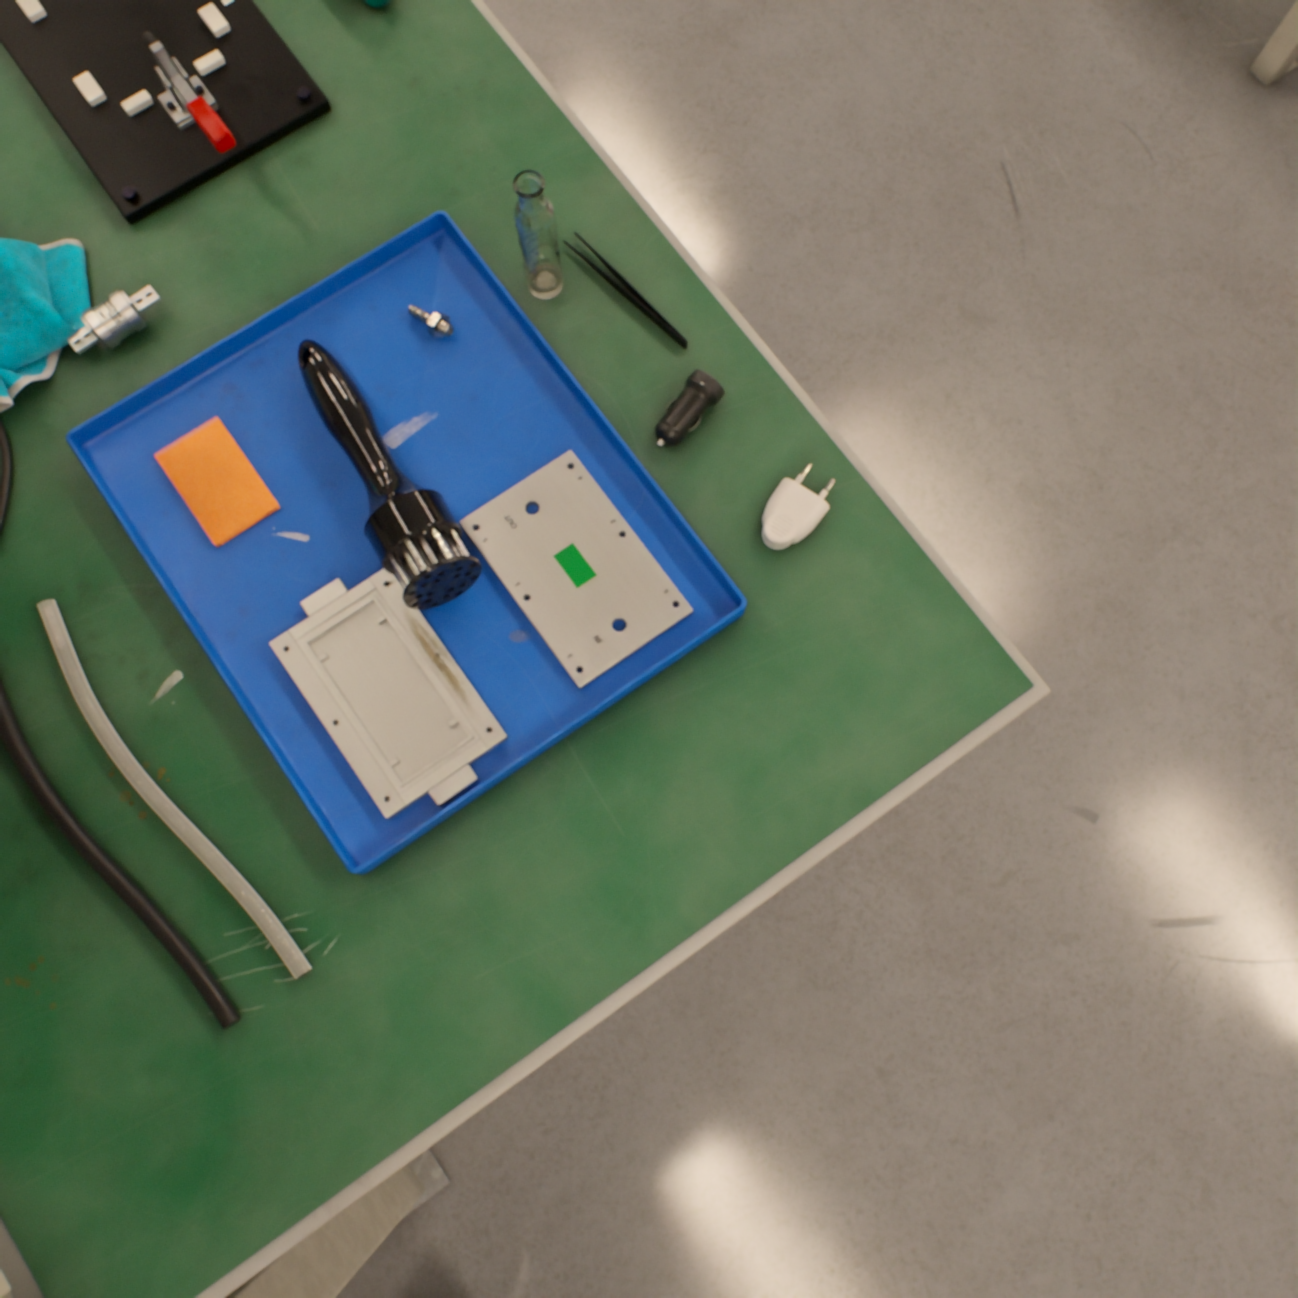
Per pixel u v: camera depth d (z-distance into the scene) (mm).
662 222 827
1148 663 1573
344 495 772
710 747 735
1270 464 1643
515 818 724
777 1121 1432
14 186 830
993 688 745
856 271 1713
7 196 828
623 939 707
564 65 1795
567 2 1823
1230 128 1774
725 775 731
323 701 728
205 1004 697
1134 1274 1392
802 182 1748
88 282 812
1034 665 1571
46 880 714
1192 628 1585
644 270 816
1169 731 1550
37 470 778
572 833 722
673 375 797
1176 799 1529
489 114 846
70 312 796
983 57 1803
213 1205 670
